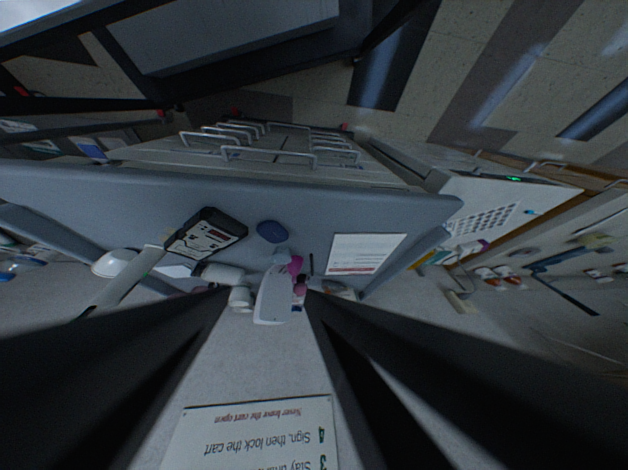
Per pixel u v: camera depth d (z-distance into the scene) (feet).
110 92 2.495
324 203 0.756
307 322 1.972
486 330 2.156
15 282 1.939
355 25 1.719
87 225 0.801
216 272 1.086
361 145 3.329
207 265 1.085
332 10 1.475
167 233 0.882
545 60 2.434
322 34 1.758
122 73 2.336
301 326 1.928
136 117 2.767
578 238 1.904
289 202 0.741
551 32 2.213
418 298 2.421
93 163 0.737
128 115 2.739
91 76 2.346
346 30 1.743
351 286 1.792
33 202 0.674
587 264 2.660
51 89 2.437
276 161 1.100
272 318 0.922
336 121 2.957
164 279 1.390
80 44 2.107
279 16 1.488
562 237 1.892
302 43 1.802
